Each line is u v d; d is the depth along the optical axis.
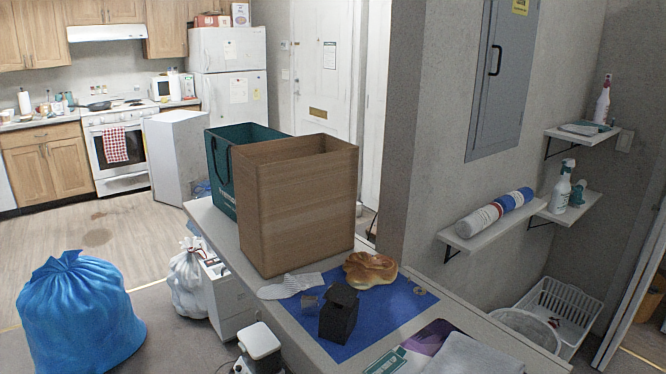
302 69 3.773
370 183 3.331
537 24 1.108
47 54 2.989
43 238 2.725
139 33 3.361
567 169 1.411
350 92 3.217
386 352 0.725
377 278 0.923
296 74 3.886
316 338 0.763
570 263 1.948
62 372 1.412
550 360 0.688
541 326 1.475
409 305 0.866
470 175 1.115
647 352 1.704
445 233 1.085
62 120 3.017
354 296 0.737
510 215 1.201
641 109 1.509
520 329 1.561
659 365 1.609
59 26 2.977
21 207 3.082
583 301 1.837
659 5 1.344
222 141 1.165
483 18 0.908
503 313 1.557
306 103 3.849
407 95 0.874
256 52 3.895
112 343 1.575
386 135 0.963
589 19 1.415
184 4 3.642
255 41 3.845
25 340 1.718
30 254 2.495
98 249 2.629
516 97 1.139
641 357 1.672
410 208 0.964
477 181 1.157
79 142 3.185
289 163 0.879
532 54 1.142
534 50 1.152
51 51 3.003
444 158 0.992
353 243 1.102
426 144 0.920
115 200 3.474
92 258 1.589
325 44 3.365
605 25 1.551
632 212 1.629
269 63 4.314
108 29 3.212
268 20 4.125
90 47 3.461
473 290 1.442
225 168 1.200
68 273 1.447
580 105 1.629
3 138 2.760
